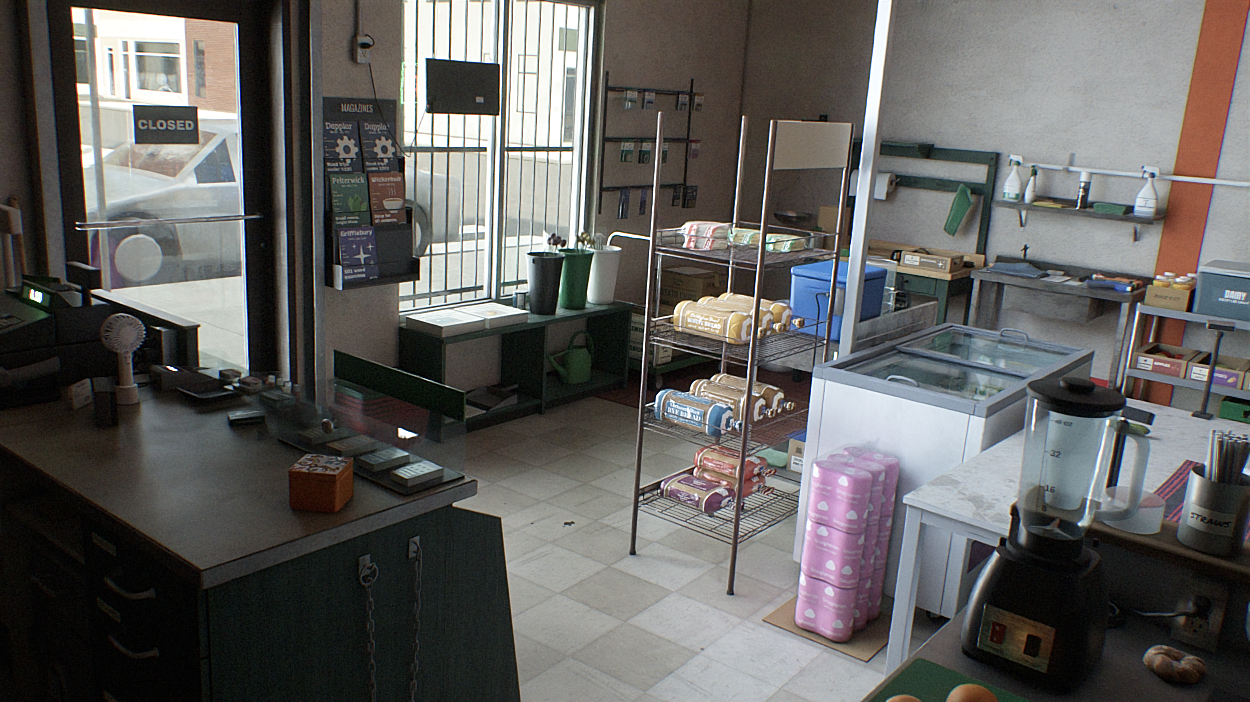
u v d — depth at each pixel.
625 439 5.444
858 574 3.447
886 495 3.536
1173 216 5.643
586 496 4.644
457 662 2.428
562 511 4.462
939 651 1.683
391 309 5.211
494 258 5.794
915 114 6.484
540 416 5.738
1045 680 1.587
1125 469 3.130
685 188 6.778
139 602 1.988
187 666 1.899
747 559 4.106
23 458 2.253
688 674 3.261
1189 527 1.779
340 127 4.744
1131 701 1.572
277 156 4.599
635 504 4.029
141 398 2.706
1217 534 1.746
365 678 2.184
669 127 6.690
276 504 2.094
